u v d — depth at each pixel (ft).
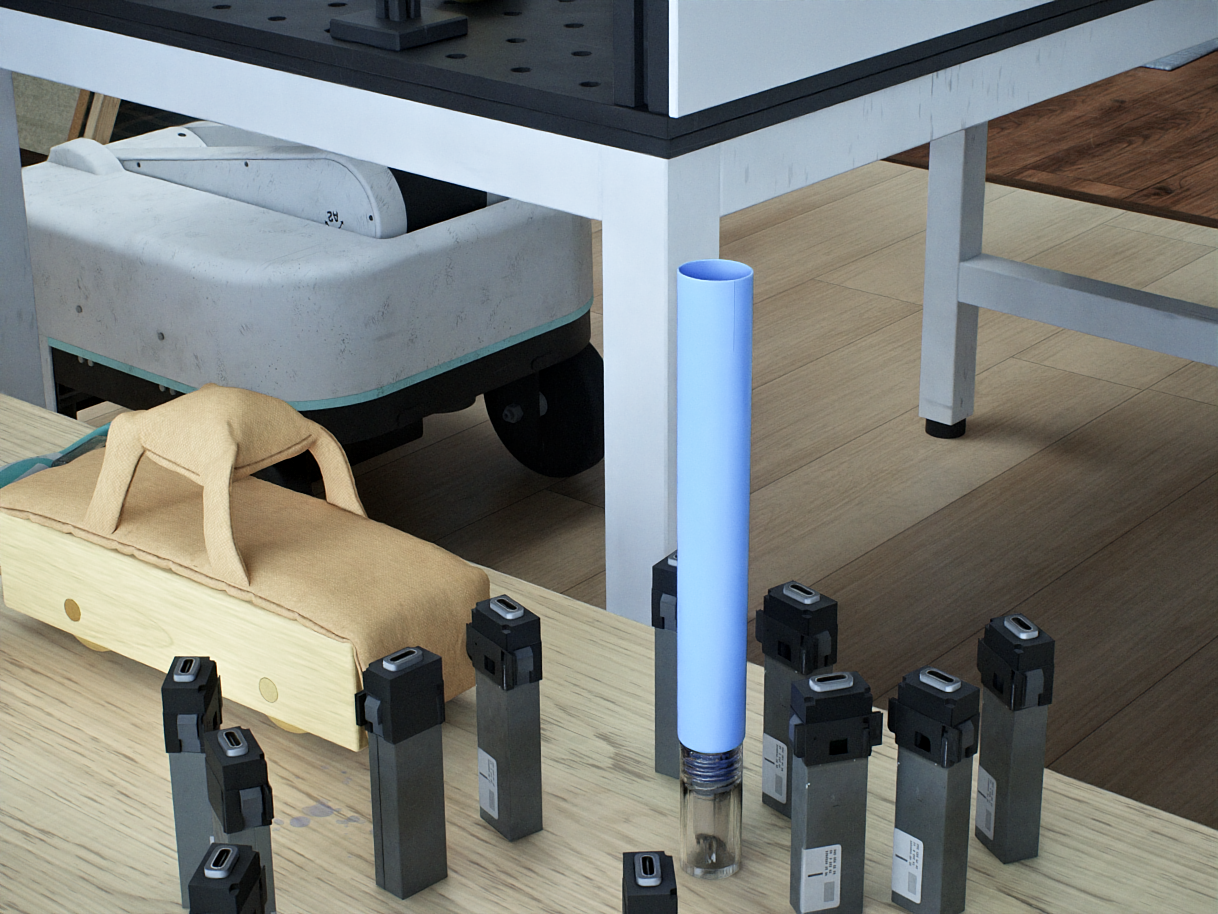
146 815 2.411
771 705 2.372
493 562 8.649
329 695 2.466
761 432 9.737
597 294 11.296
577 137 4.462
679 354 2.117
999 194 12.696
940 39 4.877
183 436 2.555
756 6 4.380
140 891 2.286
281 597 2.469
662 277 4.470
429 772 2.247
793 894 2.241
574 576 8.538
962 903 2.235
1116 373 10.303
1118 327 8.958
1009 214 12.375
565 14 5.054
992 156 13.352
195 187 8.581
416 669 2.197
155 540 2.581
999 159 13.296
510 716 2.307
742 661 2.221
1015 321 10.907
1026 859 2.323
